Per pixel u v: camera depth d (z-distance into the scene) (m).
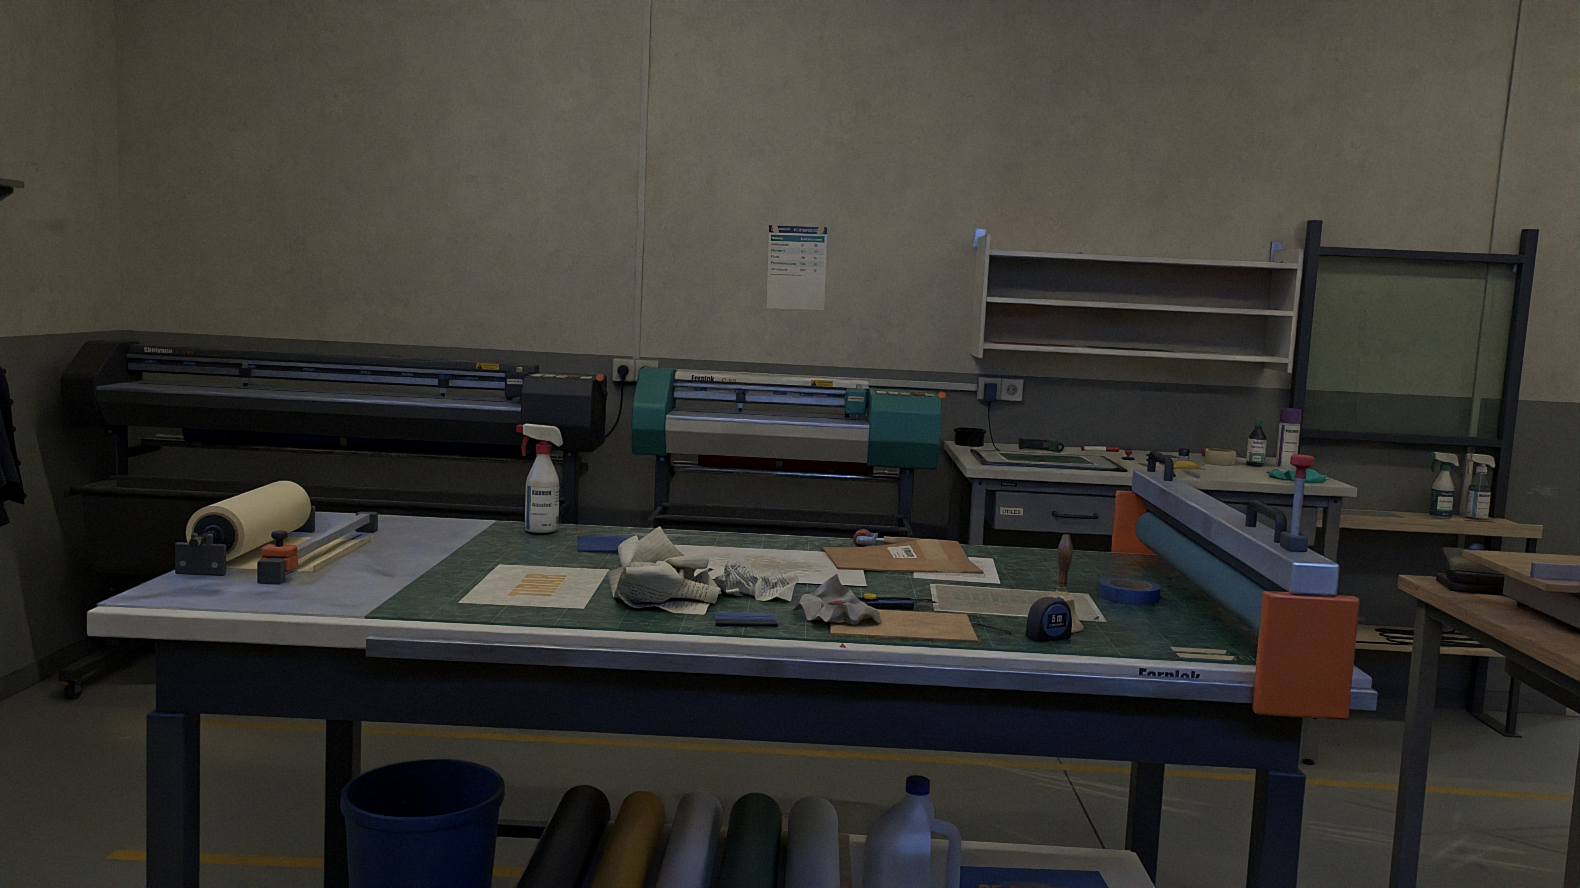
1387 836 3.617
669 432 4.193
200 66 4.636
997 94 4.600
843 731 2.092
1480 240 4.633
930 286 4.683
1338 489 4.007
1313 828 3.642
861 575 2.512
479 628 2.037
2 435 3.834
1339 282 4.658
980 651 2.045
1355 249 4.584
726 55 4.600
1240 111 4.594
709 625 2.103
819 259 4.677
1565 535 4.751
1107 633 2.179
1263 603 1.966
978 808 3.650
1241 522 2.280
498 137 4.647
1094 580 2.585
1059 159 4.623
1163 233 4.648
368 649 2.015
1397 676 4.823
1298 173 4.616
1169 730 2.083
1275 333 4.583
